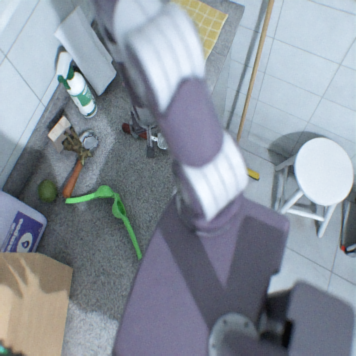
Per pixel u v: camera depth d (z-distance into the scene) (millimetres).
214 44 1172
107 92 1162
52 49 1035
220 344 477
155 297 525
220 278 524
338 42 1143
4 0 625
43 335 814
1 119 925
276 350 220
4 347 452
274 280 1759
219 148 417
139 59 353
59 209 1043
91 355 900
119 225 1006
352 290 1704
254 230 542
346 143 1567
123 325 517
